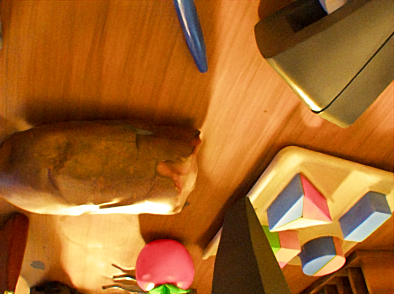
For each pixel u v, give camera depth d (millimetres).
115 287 472
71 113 270
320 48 187
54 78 247
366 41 181
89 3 212
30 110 263
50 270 440
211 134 300
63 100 261
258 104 283
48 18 215
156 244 385
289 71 196
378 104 295
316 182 340
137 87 261
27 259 417
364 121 308
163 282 367
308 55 190
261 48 206
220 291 107
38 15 213
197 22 217
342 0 188
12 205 340
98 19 221
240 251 104
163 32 233
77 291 485
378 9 172
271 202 357
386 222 444
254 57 253
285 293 93
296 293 575
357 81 194
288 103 285
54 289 457
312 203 322
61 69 243
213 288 110
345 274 517
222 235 116
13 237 328
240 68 258
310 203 321
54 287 455
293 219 338
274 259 100
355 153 337
